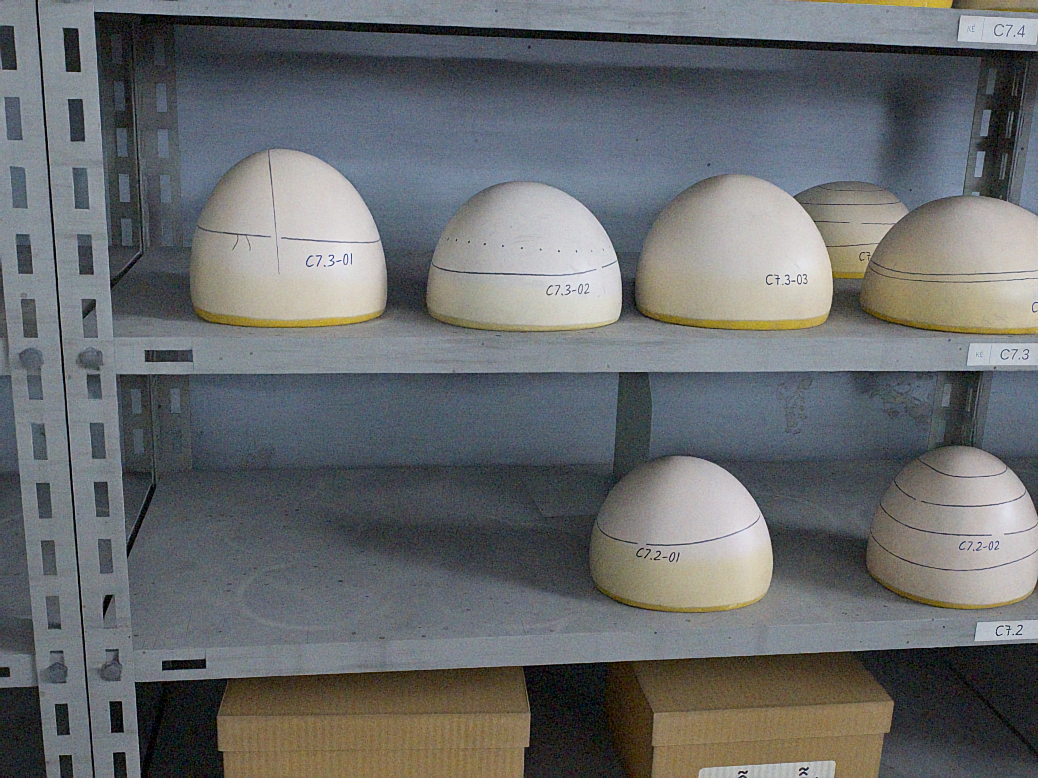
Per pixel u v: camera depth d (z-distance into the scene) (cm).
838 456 165.7
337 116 142.4
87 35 84.7
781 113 150.6
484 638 103.6
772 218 101.4
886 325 106.2
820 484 144.7
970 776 132.9
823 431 164.3
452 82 143.3
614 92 146.7
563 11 89.6
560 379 156.2
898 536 114.1
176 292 108.7
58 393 91.7
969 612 111.8
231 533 123.5
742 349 99.6
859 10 93.0
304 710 112.0
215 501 132.0
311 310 96.4
